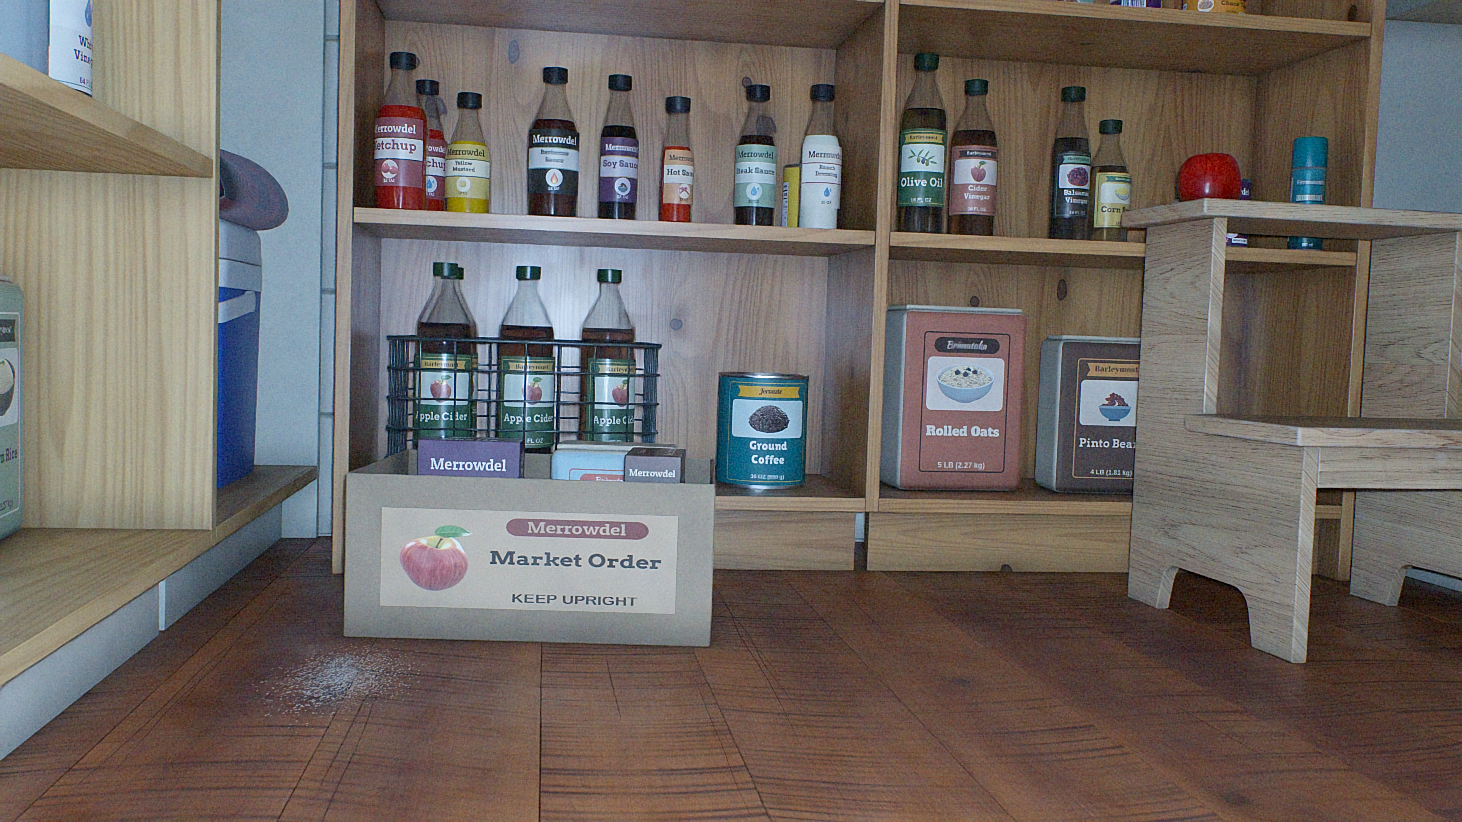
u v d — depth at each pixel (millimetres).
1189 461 1534
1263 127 2060
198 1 1270
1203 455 1506
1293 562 1342
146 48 1266
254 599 1482
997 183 2034
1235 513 1443
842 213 1913
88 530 1272
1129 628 1482
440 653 1266
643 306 1969
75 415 1278
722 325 1988
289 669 1190
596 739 1016
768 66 1973
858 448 1781
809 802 895
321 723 1034
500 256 1935
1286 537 1354
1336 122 1869
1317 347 1901
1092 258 1839
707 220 1975
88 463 1283
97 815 830
